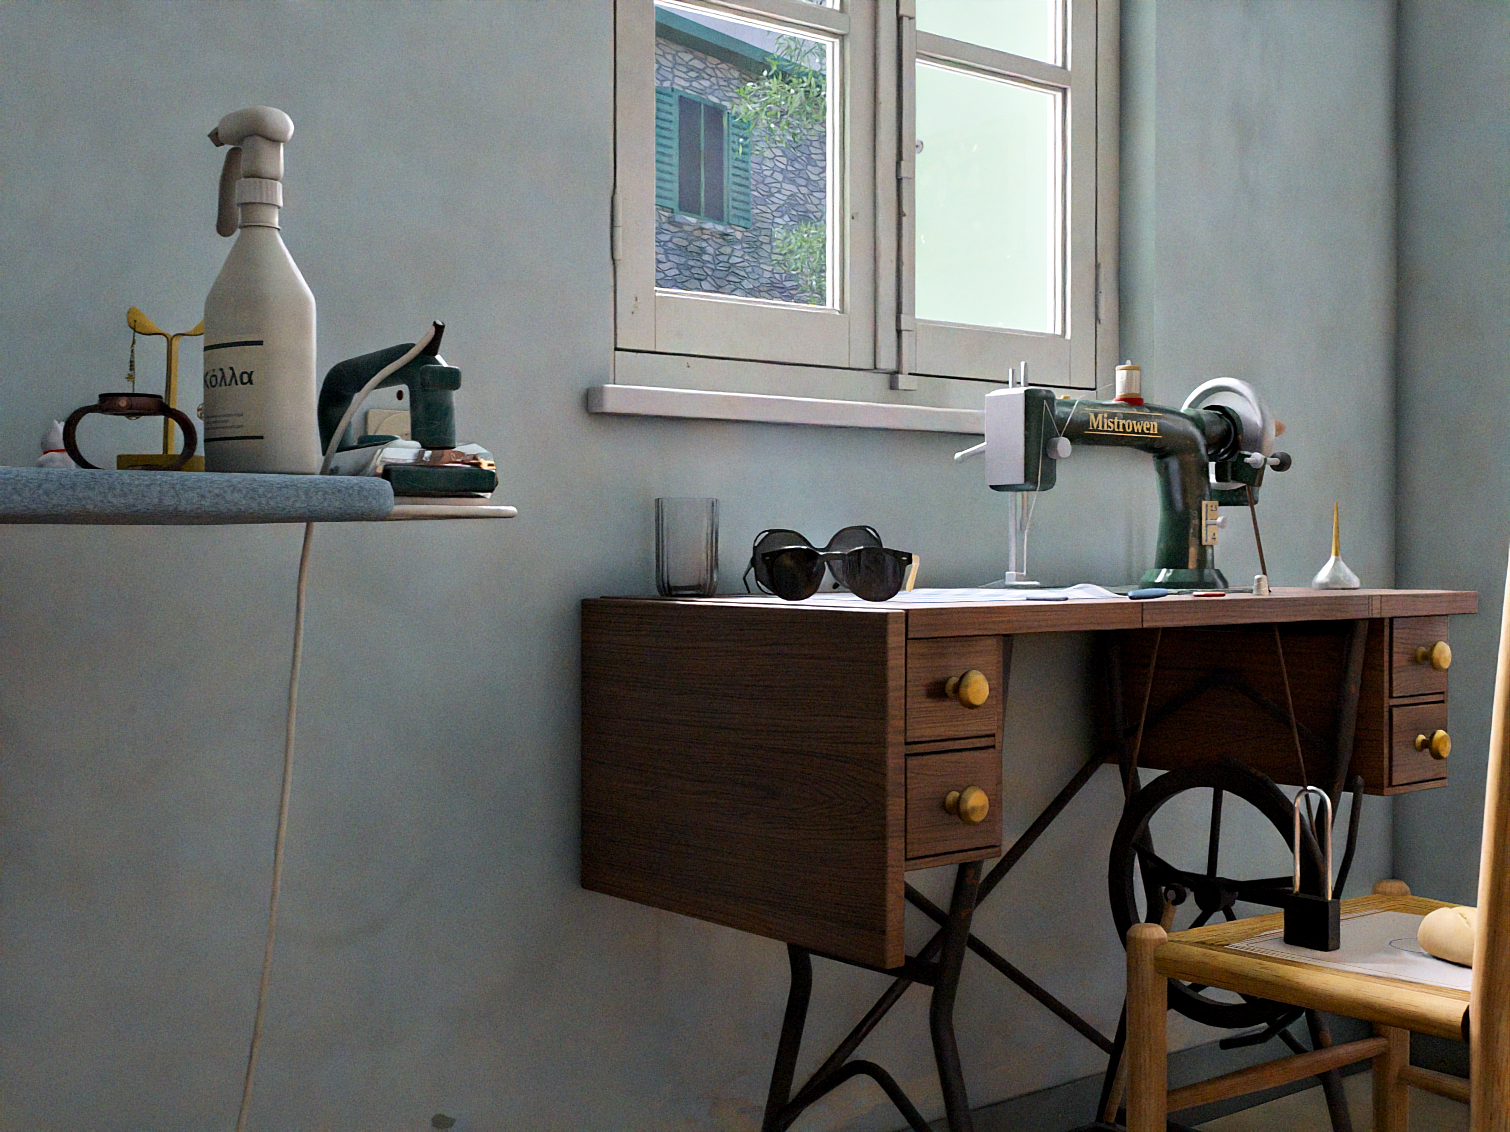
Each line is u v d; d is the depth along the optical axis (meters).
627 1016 1.901
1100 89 2.459
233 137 1.267
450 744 1.763
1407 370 2.805
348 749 1.694
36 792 1.514
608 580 1.880
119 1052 1.560
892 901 1.495
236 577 1.623
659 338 1.993
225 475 1.163
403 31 1.723
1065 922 2.340
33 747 1.512
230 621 1.620
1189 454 2.034
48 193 1.515
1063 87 2.422
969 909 1.681
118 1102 1.560
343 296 1.686
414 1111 1.742
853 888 1.523
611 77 1.948
